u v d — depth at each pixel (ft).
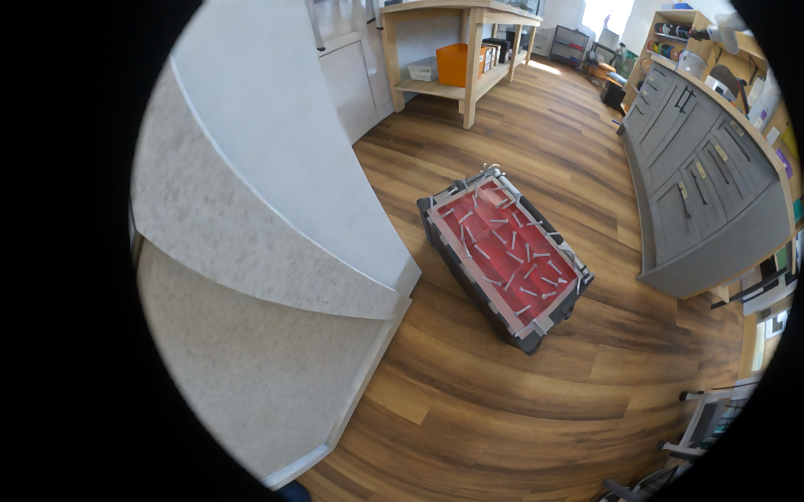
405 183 3.021
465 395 1.545
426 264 2.369
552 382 1.606
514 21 2.898
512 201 1.944
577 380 1.582
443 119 4.044
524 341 1.279
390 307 1.459
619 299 2.144
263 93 0.228
